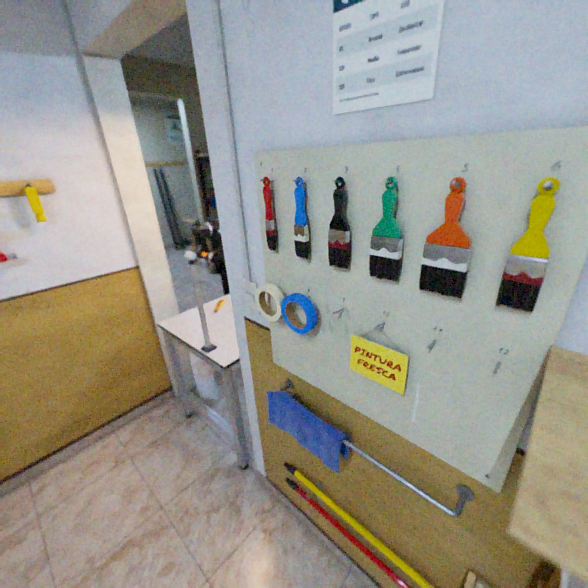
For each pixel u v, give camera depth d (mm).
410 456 799
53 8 1283
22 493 1585
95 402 1812
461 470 678
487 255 500
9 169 1303
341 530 1090
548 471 281
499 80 434
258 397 1295
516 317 501
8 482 1579
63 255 1519
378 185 588
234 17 716
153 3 983
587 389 376
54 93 1349
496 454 607
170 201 5975
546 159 412
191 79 3770
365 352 726
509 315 507
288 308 836
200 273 4758
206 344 1469
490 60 433
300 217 718
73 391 1707
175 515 1459
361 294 706
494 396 570
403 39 495
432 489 784
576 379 393
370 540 977
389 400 756
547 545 228
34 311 1487
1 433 1509
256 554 1302
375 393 781
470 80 456
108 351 1796
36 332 1514
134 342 1899
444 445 687
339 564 1260
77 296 1608
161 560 1294
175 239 6113
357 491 1021
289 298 802
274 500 1508
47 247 1464
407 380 697
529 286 449
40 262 1458
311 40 605
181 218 6364
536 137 411
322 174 669
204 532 1387
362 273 684
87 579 1242
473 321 551
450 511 670
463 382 604
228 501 1511
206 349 1458
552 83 399
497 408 574
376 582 1134
